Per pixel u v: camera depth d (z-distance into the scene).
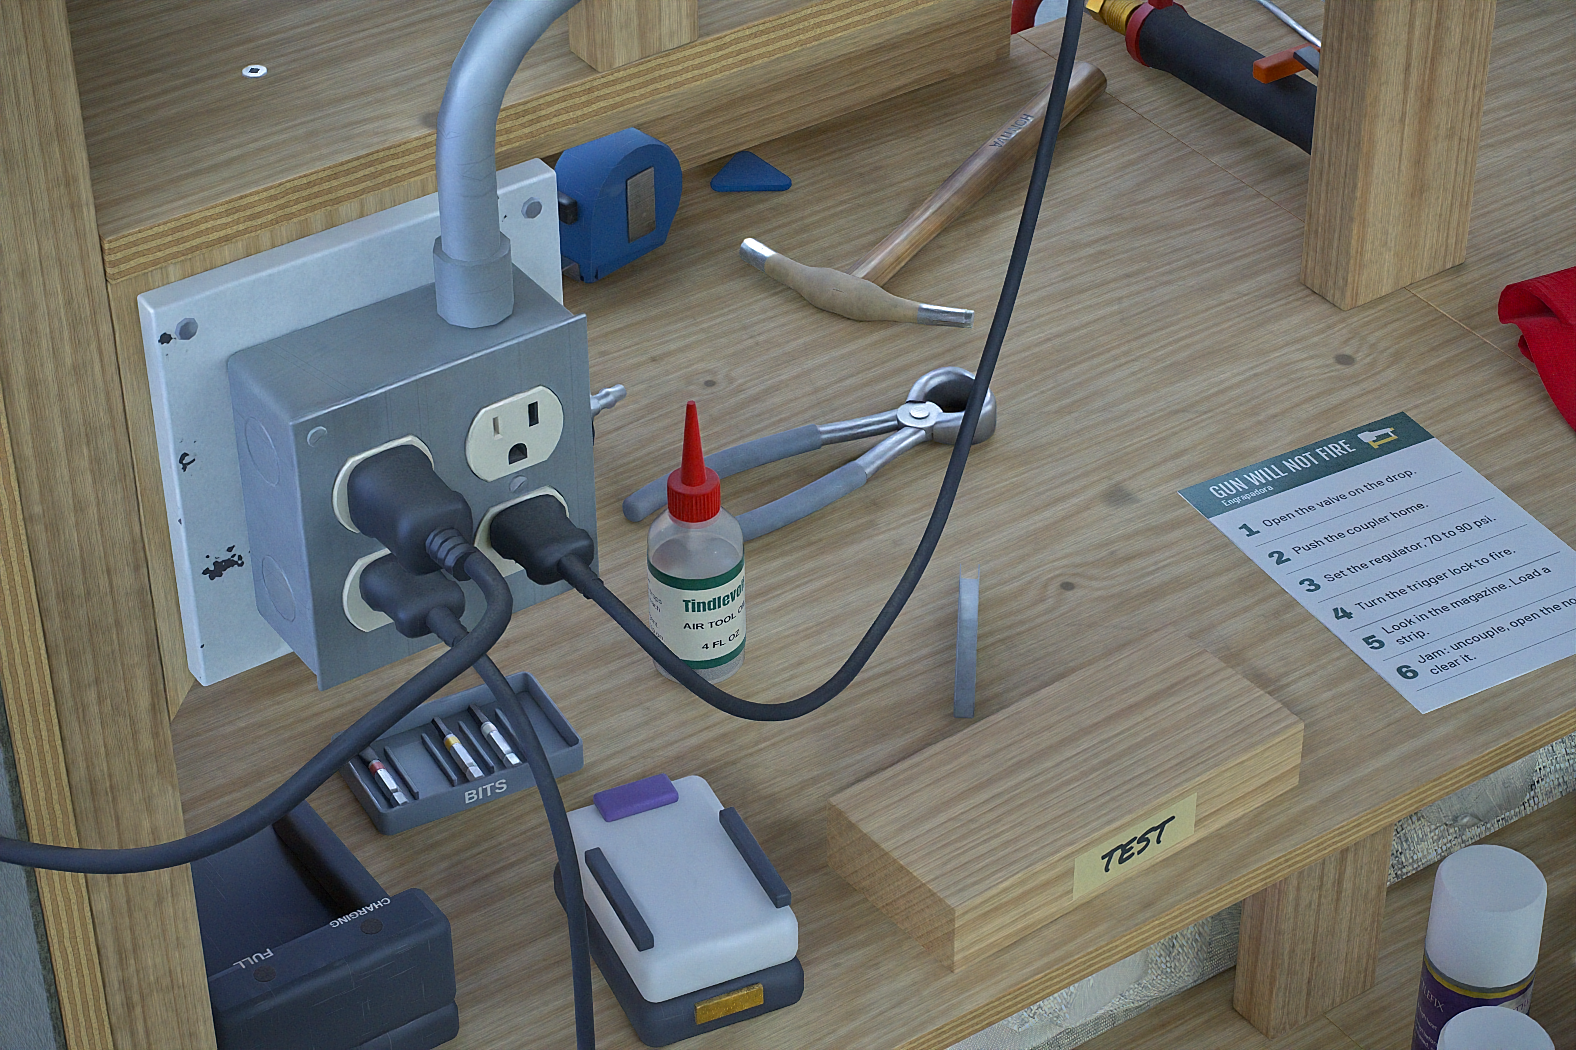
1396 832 2.344
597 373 1.862
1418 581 1.710
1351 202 1.864
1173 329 1.891
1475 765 1.610
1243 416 1.825
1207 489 1.772
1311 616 1.691
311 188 1.071
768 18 1.143
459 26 1.140
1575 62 2.120
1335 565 1.721
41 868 1.107
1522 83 2.100
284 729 1.630
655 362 1.870
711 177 2.021
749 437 1.814
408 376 1.058
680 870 1.476
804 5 1.150
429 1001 1.443
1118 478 1.783
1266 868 1.554
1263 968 2.202
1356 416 1.824
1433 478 1.778
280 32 1.138
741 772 1.603
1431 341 1.880
